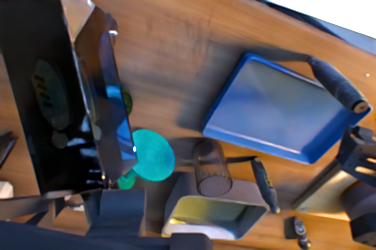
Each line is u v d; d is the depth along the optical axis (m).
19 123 0.467
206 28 0.386
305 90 0.469
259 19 0.384
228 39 0.400
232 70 0.435
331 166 0.630
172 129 0.508
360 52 0.437
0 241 0.072
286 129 0.529
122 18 0.366
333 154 0.602
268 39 0.405
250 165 0.600
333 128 0.538
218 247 0.834
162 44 0.396
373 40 1.289
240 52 0.416
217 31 0.390
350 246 0.949
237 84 0.448
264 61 0.397
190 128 0.511
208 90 0.457
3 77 0.407
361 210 0.628
